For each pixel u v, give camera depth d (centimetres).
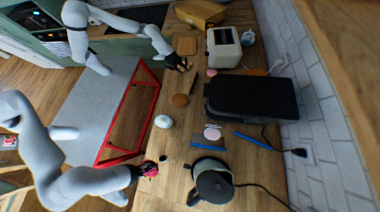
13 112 36.3
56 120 99.9
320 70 43.8
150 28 64.6
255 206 52.7
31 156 28.9
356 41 17.8
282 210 50.0
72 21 50.8
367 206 26.2
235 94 49.6
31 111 36.4
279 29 72.0
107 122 89.3
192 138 73.0
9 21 143.3
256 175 58.2
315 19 21.4
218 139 69.8
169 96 90.1
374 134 12.5
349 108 15.1
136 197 64.4
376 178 11.6
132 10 158.3
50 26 141.6
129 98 197.0
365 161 12.8
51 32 151.1
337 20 20.3
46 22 135.8
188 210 57.2
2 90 284.0
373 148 12.3
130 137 166.7
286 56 63.4
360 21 19.2
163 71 207.8
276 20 75.6
